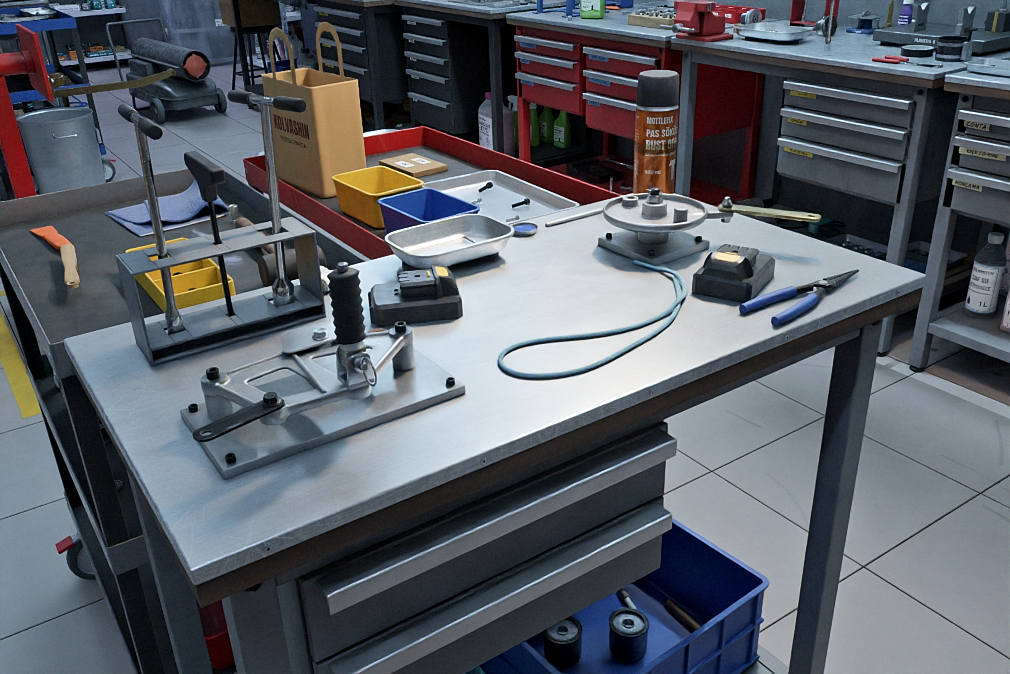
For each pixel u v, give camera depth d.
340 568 0.805
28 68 2.835
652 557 1.072
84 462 1.219
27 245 1.612
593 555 0.964
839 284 1.113
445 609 0.895
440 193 1.584
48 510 2.259
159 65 6.257
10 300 1.770
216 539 0.714
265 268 1.356
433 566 0.833
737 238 1.283
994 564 1.967
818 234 3.358
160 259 0.974
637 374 0.934
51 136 4.256
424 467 0.794
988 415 2.509
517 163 1.861
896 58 2.593
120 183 1.811
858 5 3.186
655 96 1.355
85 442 1.209
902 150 2.578
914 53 2.628
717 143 3.910
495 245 1.210
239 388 0.839
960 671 1.707
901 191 2.616
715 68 3.433
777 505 2.177
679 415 2.562
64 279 1.375
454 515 0.864
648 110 1.368
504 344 1.006
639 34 3.288
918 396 2.612
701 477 2.289
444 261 1.174
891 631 1.802
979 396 2.602
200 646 1.262
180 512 0.748
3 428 2.625
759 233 1.299
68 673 1.776
